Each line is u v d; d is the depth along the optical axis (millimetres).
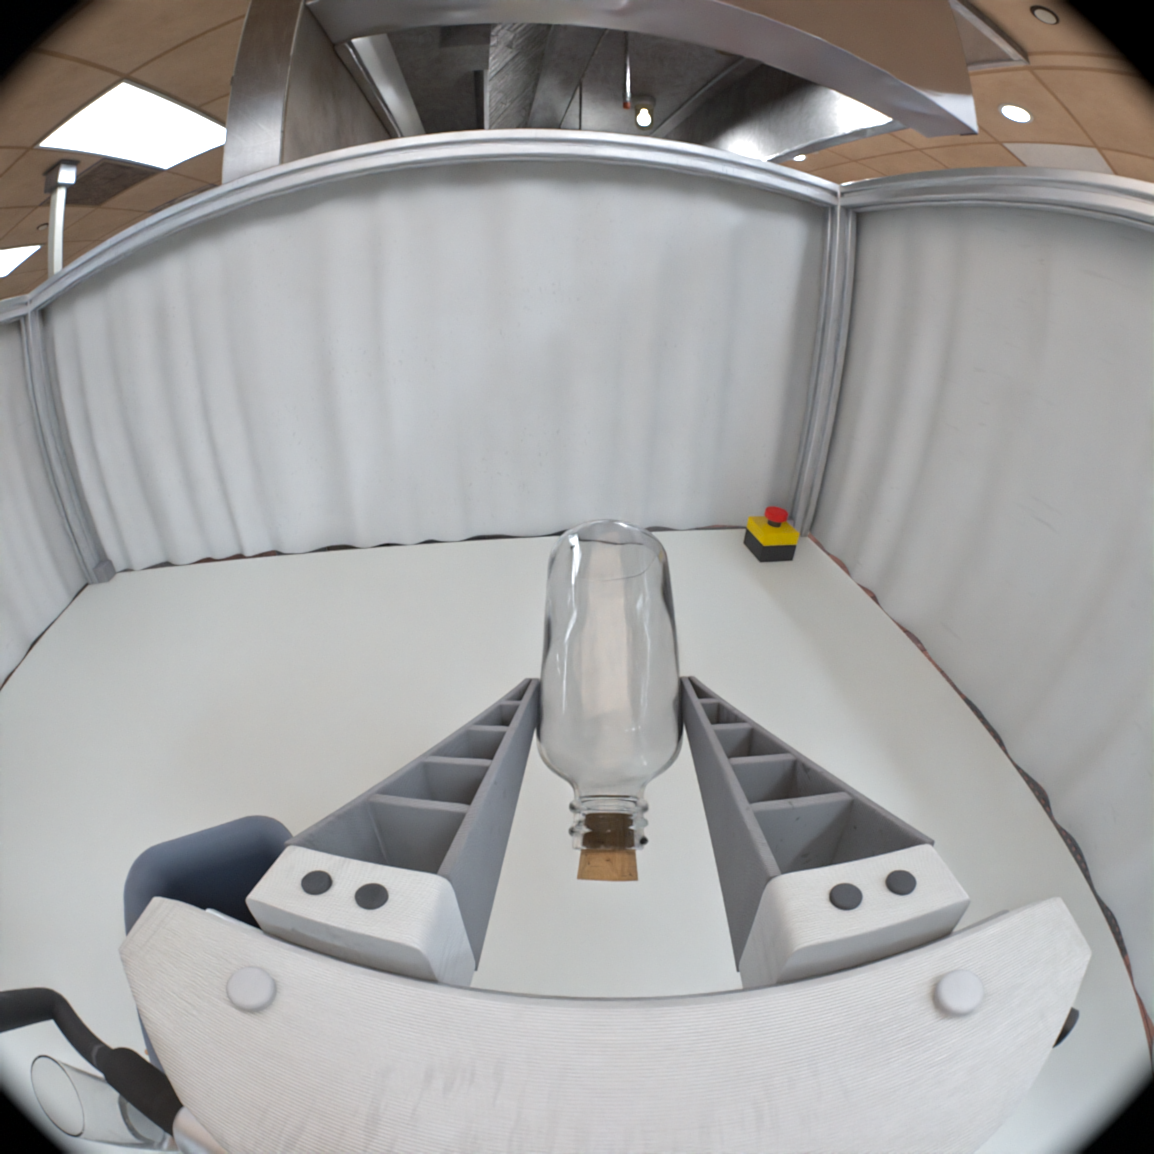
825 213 536
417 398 667
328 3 268
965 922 236
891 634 582
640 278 607
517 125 1624
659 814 377
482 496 776
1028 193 192
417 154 423
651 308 628
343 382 622
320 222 483
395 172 466
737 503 839
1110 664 250
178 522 686
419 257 549
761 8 346
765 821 65
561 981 254
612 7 410
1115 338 188
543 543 789
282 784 377
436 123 1155
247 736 420
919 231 408
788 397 726
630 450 762
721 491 826
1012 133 674
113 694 433
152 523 690
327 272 527
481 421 707
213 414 605
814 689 500
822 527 805
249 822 210
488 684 512
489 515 796
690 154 464
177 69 470
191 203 371
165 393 569
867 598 659
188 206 373
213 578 687
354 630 584
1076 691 291
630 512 820
